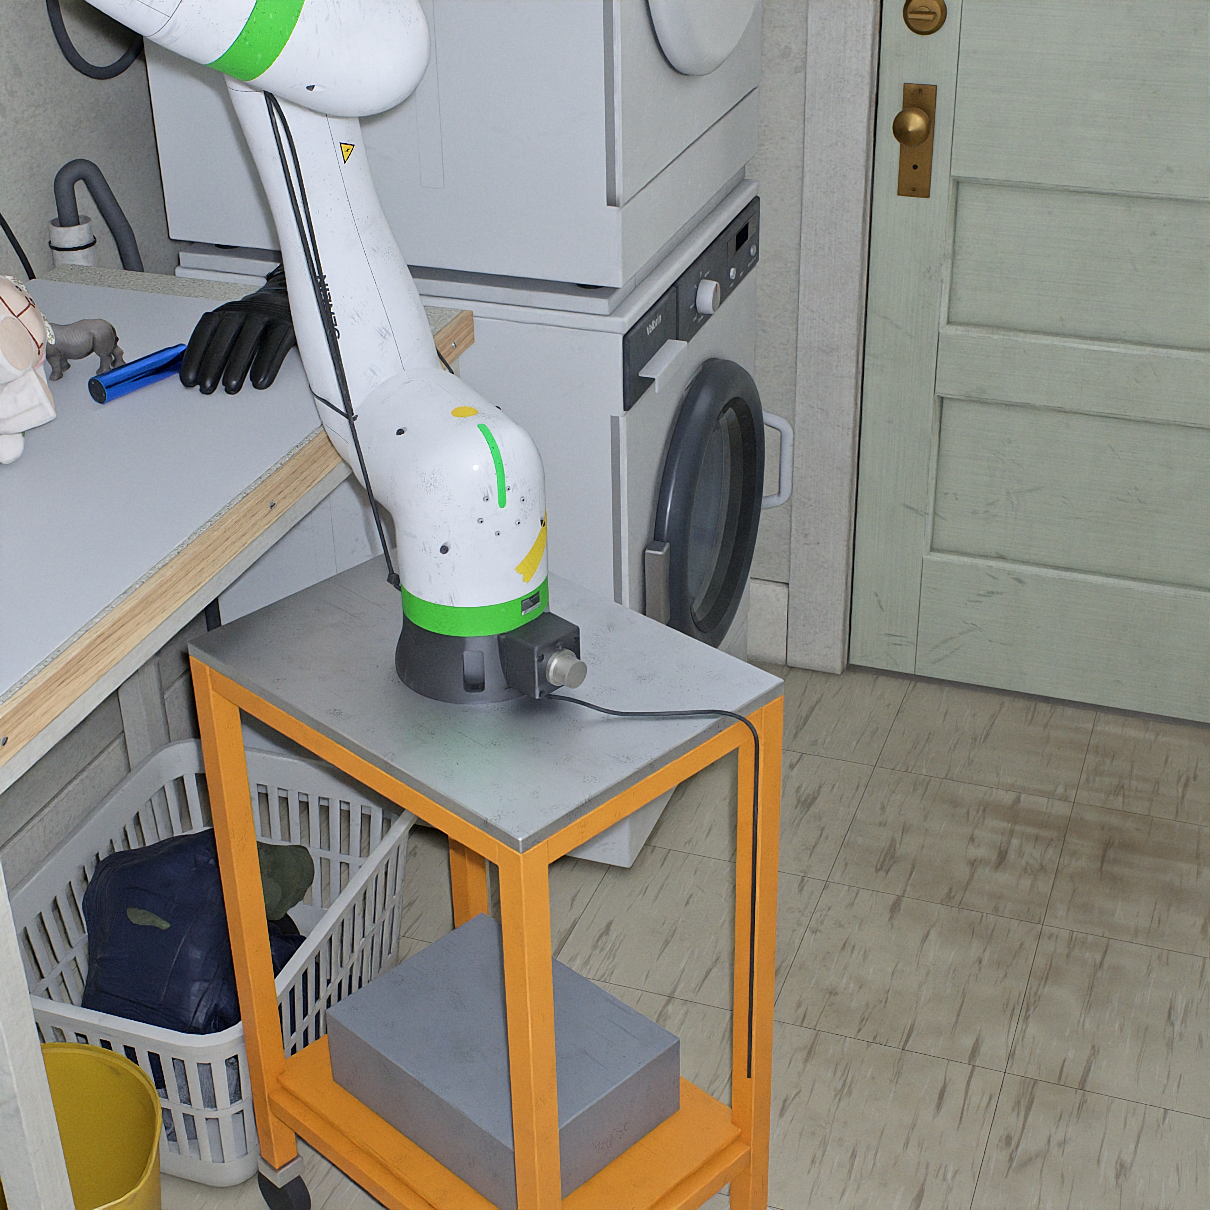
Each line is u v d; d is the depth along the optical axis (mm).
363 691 1755
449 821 1624
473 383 2452
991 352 2890
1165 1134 2299
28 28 2384
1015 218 2799
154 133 2680
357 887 2311
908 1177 2246
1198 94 2617
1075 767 2975
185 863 2349
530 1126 1712
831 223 2858
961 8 2671
